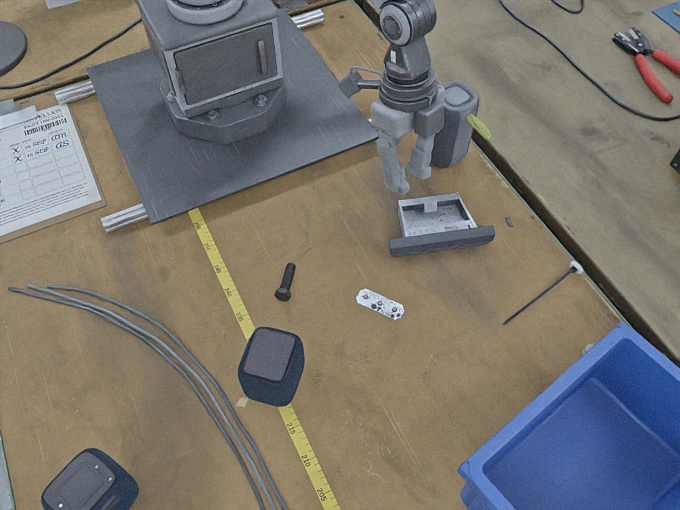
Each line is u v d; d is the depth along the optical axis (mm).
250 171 1099
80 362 928
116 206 1094
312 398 897
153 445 859
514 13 1394
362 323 965
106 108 1188
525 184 1126
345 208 1092
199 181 1086
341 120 1170
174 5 977
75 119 1212
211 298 990
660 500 797
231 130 1113
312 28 1374
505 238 1056
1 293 995
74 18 1394
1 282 1007
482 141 1204
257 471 834
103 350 939
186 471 840
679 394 766
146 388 906
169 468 842
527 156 1161
